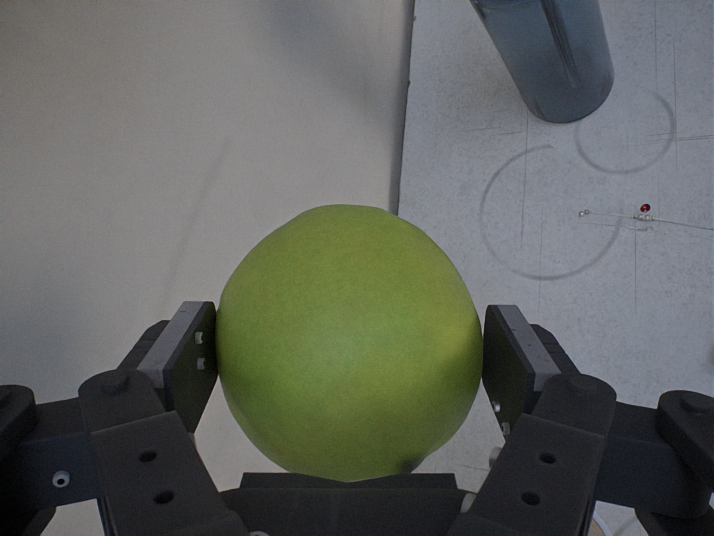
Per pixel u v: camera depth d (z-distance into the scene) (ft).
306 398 0.397
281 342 0.405
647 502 0.334
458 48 1.733
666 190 1.385
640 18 1.497
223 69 1.117
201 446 1.057
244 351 0.421
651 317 1.344
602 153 1.473
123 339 0.911
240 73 1.161
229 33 1.133
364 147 1.618
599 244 1.432
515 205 1.553
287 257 0.440
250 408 0.422
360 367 0.394
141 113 0.945
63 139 0.822
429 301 0.421
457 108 1.693
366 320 0.399
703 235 1.328
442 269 0.455
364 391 0.396
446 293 0.436
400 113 1.829
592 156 1.484
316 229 0.455
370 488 0.271
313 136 1.393
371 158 1.654
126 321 0.916
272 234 0.485
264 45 1.229
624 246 1.404
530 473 0.248
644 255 1.379
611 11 1.537
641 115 1.447
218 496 0.231
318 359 0.395
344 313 0.401
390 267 0.424
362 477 0.454
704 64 1.401
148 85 0.957
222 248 1.112
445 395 0.420
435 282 0.435
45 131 0.798
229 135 1.132
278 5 1.273
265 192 1.229
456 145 1.670
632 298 1.372
